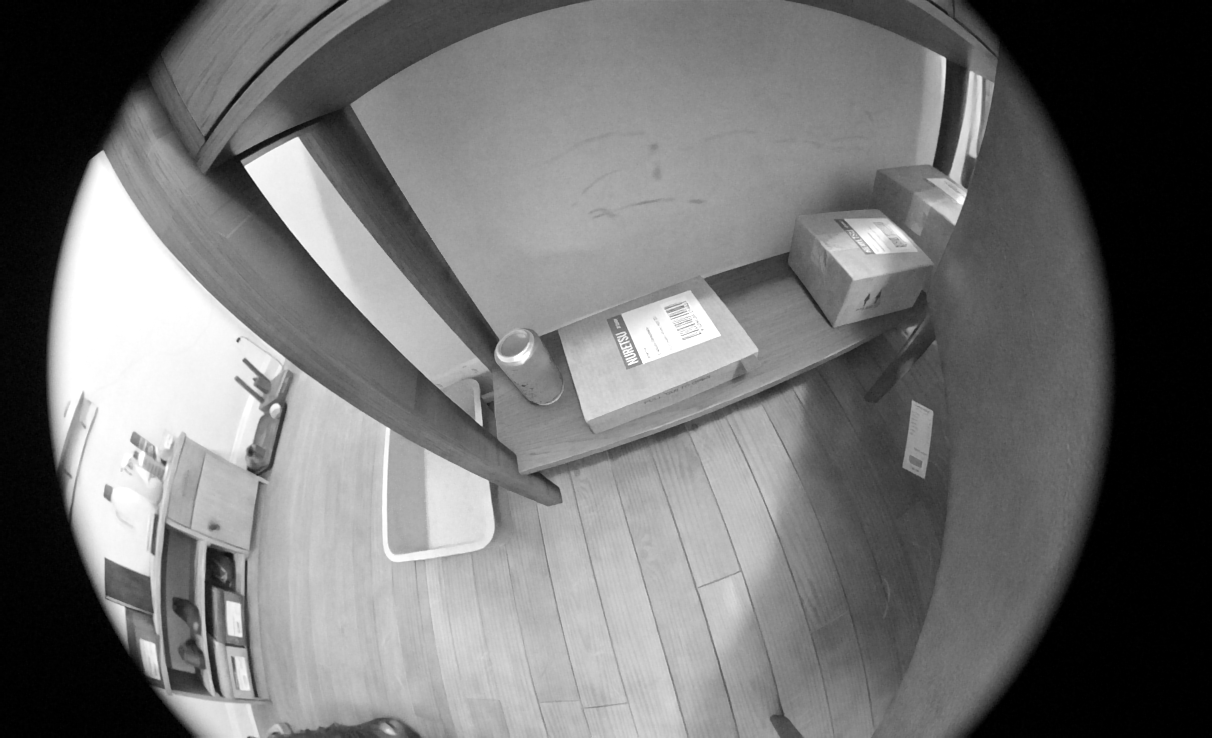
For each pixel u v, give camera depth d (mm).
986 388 135
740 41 269
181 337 717
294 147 258
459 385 671
